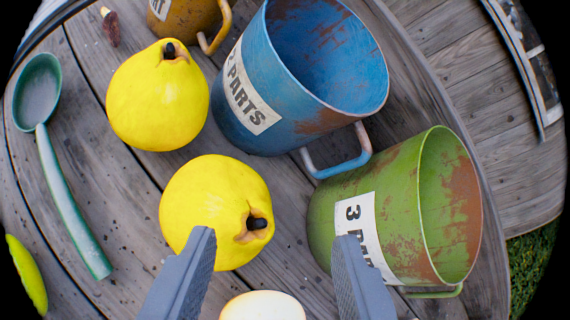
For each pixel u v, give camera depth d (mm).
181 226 184
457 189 291
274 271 286
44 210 181
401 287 305
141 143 196
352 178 276
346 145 381
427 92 299
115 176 231
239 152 302
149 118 186
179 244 188
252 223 188
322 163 353
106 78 244
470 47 818
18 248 112
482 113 938
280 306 233
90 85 240
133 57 189
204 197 186
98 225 211
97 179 221
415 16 901
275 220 302
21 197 164
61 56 215
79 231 177
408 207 199
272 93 209
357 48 274
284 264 293
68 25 222
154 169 252
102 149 229
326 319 299
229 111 262
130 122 184
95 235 207
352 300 104
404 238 201
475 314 451
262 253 285
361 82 277
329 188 304
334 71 306
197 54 305
